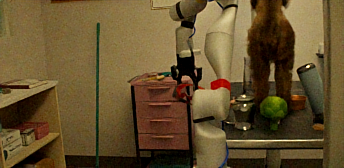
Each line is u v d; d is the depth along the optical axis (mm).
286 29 1799
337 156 310
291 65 1869
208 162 1271
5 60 3070
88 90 3624
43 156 3209
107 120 3635
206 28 3296
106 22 3473
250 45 1857
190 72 1784
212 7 3255
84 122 3690
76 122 3708
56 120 3123
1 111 2987
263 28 1793
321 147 1534
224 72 1277
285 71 1845
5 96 2587
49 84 2954
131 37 3448
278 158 1854
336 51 296
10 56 3134
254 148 1673
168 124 3051
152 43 3417
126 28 3444
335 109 304
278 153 1850
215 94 1244
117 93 3567
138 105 3076
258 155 3389
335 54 297
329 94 303
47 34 3616
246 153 3409
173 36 3367
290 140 1555
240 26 3233
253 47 1838
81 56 3580
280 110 1622
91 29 3514
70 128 3733
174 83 2979
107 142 3675
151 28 3396
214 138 1257
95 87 3604
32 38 3446
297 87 2462
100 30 3498
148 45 3428
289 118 1832
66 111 3711
